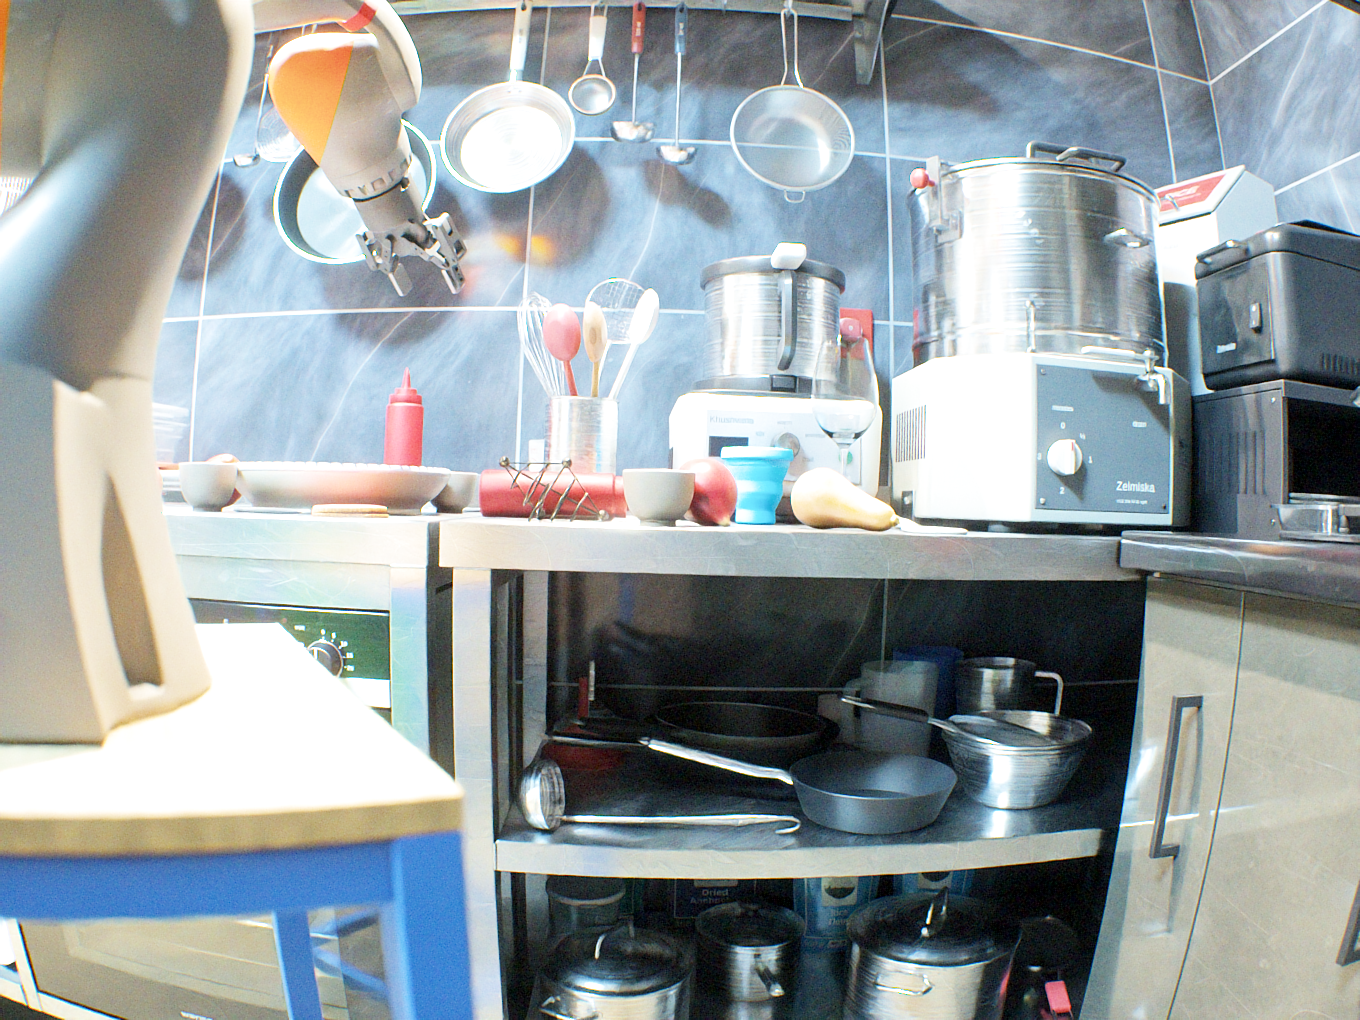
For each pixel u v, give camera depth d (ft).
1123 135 4.927
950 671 4.433
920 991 3.173
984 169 3.555
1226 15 4.532
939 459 3.667
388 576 2.949
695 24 4.831
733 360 4.097
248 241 4.773
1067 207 3.419
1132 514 3.408
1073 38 4.905
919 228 3.960
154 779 0.901
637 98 4.831
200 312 4.774
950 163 4.897
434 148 4.799
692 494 3.105
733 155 4.856
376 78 2.742
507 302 4.834
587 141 4.828
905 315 4.904
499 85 4.486
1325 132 3.787
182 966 3.237
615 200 4.840
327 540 2.913
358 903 0.941
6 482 0.900
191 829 0.831
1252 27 4.272
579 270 4.842
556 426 3.990
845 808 3.139
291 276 4.788
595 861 3.010
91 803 0.786
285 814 0.892
